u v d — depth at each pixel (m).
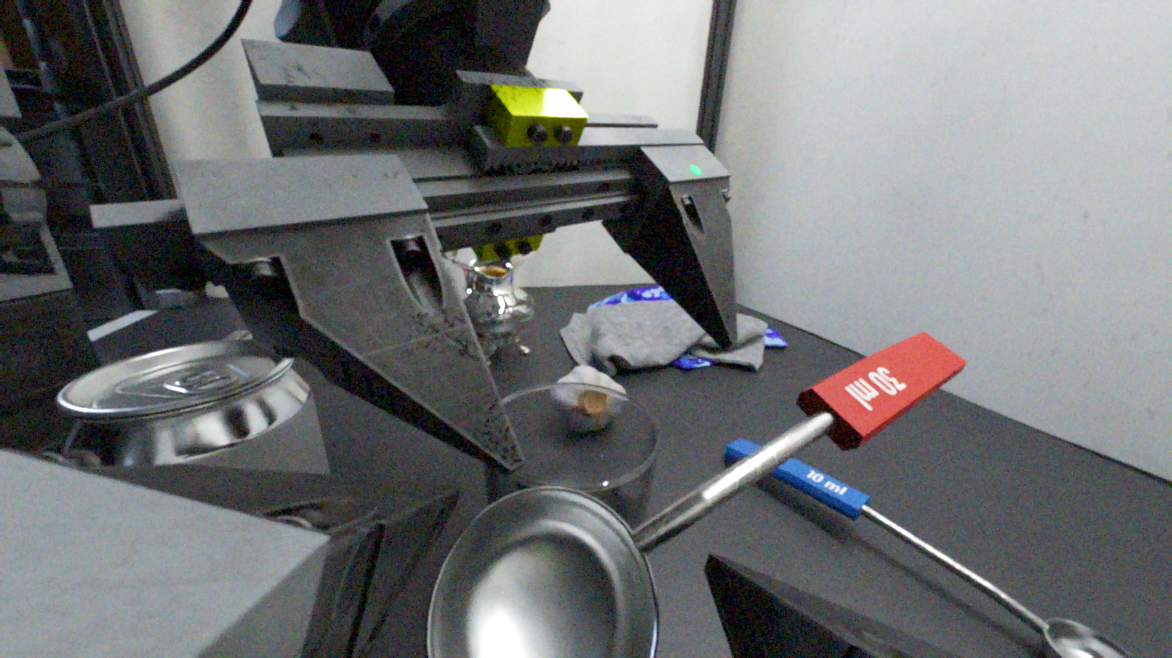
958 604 0.199
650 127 0.168
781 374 0.452
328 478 0.070
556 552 0.101
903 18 0.452
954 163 0.413
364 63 0.108
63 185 0.236
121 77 0.480
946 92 0.416
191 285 0.089
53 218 1.029
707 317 0.151
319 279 0.079
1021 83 0.360
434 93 0.123
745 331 0.475
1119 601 0.205
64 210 1.269
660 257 0.159
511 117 0.109
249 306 0.082
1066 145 0.336
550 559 0.101
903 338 0.473
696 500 0.095
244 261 0.073
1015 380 0.378
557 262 0.782
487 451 0.089
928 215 0.440
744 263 0.723
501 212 0.125
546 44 0.646
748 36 0.680
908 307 0.465
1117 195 0.313
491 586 0.094
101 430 0.116
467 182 0.118
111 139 1.250
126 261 0.080
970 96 0.397
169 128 0.533
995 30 0.375
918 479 0.289
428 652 0.072
